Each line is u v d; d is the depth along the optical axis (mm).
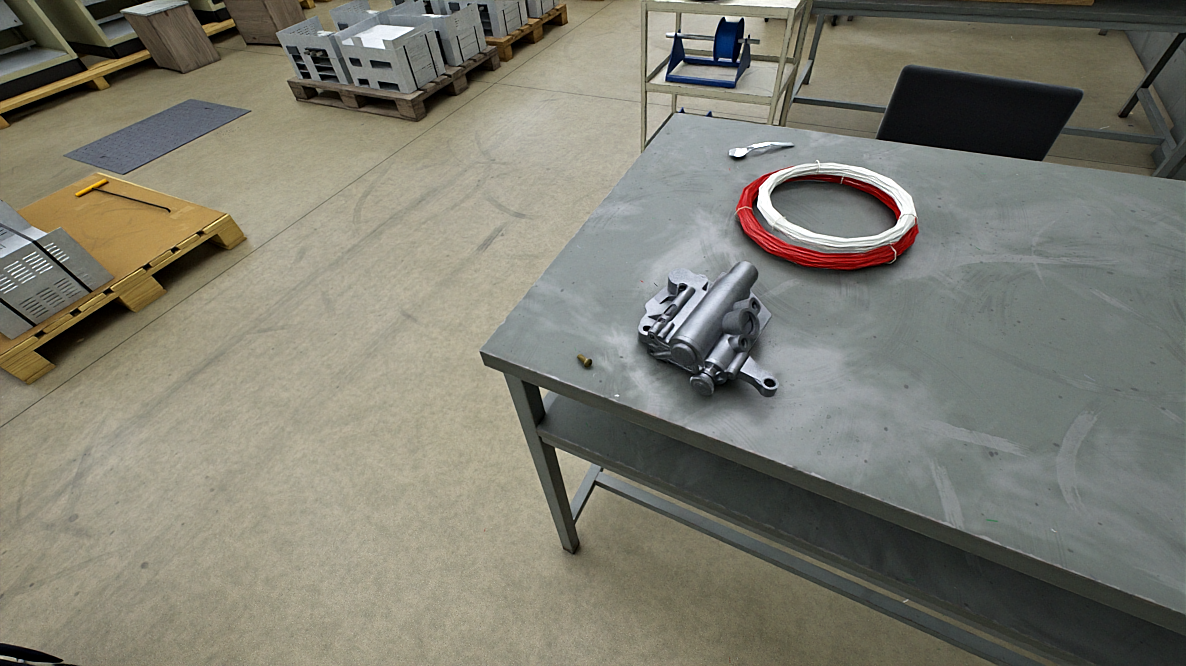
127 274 2088
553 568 1295
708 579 1248
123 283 2072
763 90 2090
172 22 4127
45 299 1908
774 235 815
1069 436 540
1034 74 3005
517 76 3651
